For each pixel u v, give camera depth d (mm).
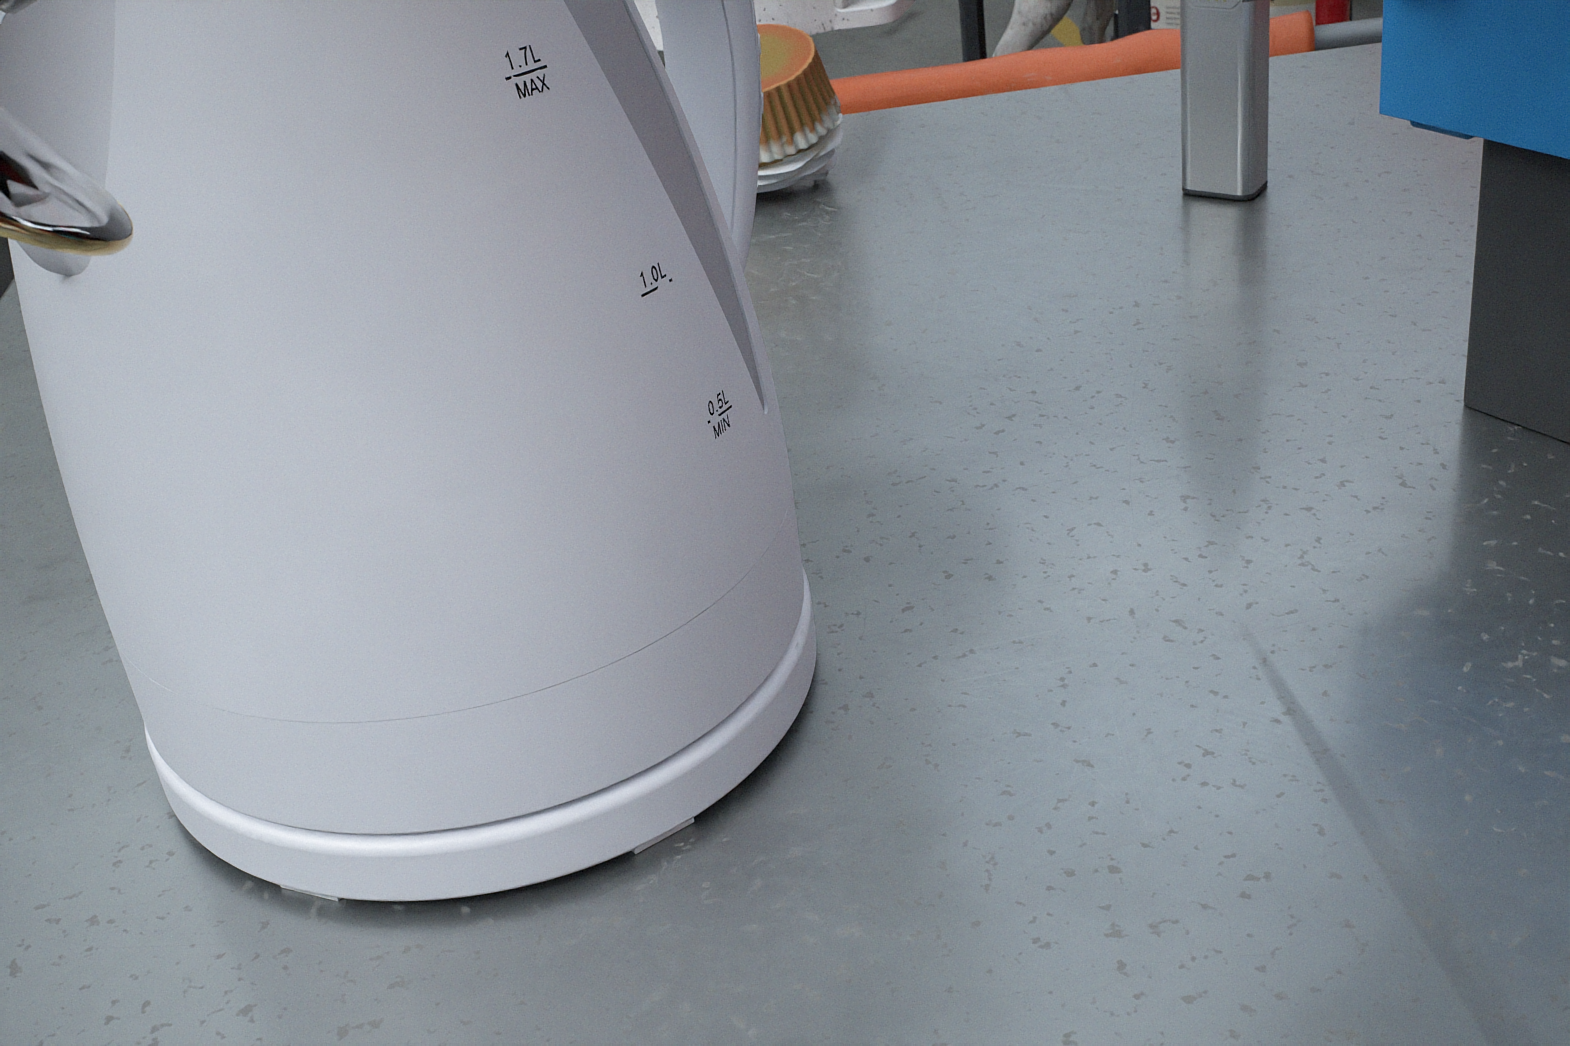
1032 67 838
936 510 489
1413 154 680
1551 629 414
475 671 343
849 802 388
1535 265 471
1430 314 561
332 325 311
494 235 317
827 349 583
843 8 897
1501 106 450
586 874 376
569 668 350
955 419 533
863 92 831
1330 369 536
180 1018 350
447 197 311
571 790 363
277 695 346
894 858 371
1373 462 487
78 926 377
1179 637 427
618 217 335
